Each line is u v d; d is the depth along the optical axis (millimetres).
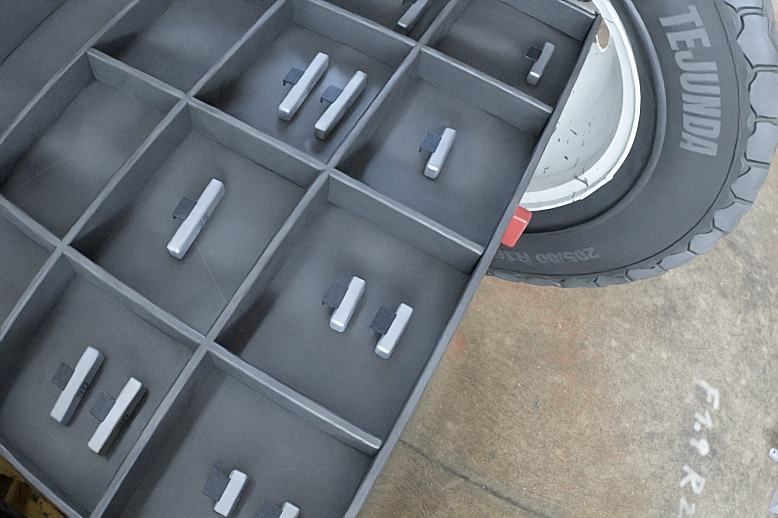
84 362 306
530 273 827
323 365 334
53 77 367
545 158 756
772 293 1419
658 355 1306
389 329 334
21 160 370
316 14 428
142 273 346
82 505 281
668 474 1181
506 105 410
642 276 710
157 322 315
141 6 413
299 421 319
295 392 296
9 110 388
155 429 280
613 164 629
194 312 339
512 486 1149
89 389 311
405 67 397
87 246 337
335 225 373
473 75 403
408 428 1183
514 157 411
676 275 1407
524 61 455
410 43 409
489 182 399
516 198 360
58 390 308
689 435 1225
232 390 322
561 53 464
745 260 1454
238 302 314
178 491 294
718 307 1380
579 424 1219
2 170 355
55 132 383
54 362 315
